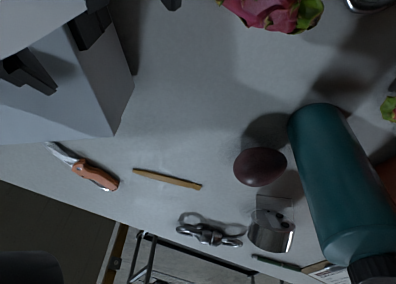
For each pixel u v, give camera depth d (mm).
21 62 111
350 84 323
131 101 365
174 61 320
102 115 249
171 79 337
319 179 267
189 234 575
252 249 628
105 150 435
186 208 532
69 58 212
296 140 327
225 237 562
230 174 452
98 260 1779
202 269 2983
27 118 259
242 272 2864
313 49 297
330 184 254
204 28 291
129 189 503
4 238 1580
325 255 243
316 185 267
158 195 509
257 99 347
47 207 1817
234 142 402
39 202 1810
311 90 332
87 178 466
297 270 664
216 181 468
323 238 238
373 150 391
